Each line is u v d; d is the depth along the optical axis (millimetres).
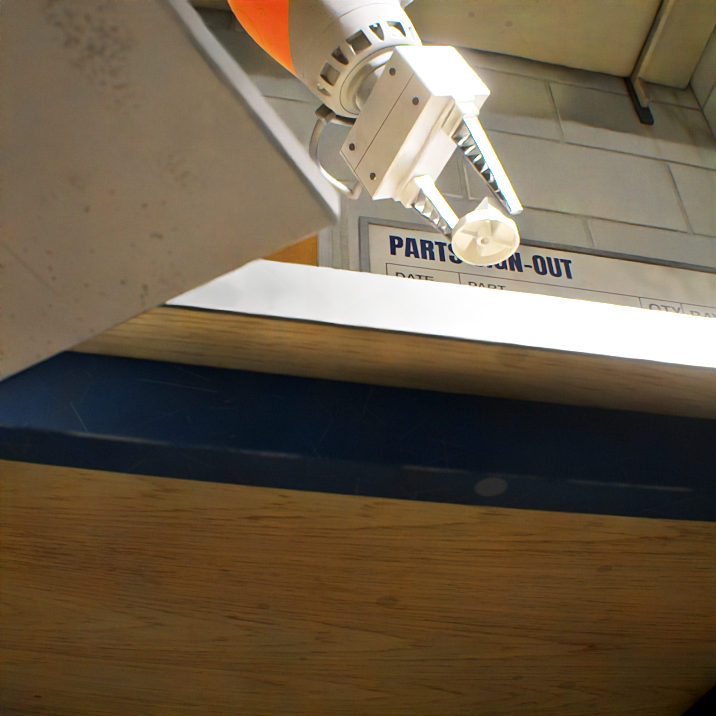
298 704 740
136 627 641
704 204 1793
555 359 456
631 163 1828
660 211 1749
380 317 439
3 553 571
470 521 554
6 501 530
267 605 620
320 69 822
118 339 438
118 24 228
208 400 439
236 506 537
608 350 454
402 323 440
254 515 544
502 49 1958
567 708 766
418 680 712
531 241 1600
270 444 430
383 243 1532
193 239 278
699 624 666
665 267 1634
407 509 543
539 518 555
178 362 451
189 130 251
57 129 249
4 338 305
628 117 1933
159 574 590
